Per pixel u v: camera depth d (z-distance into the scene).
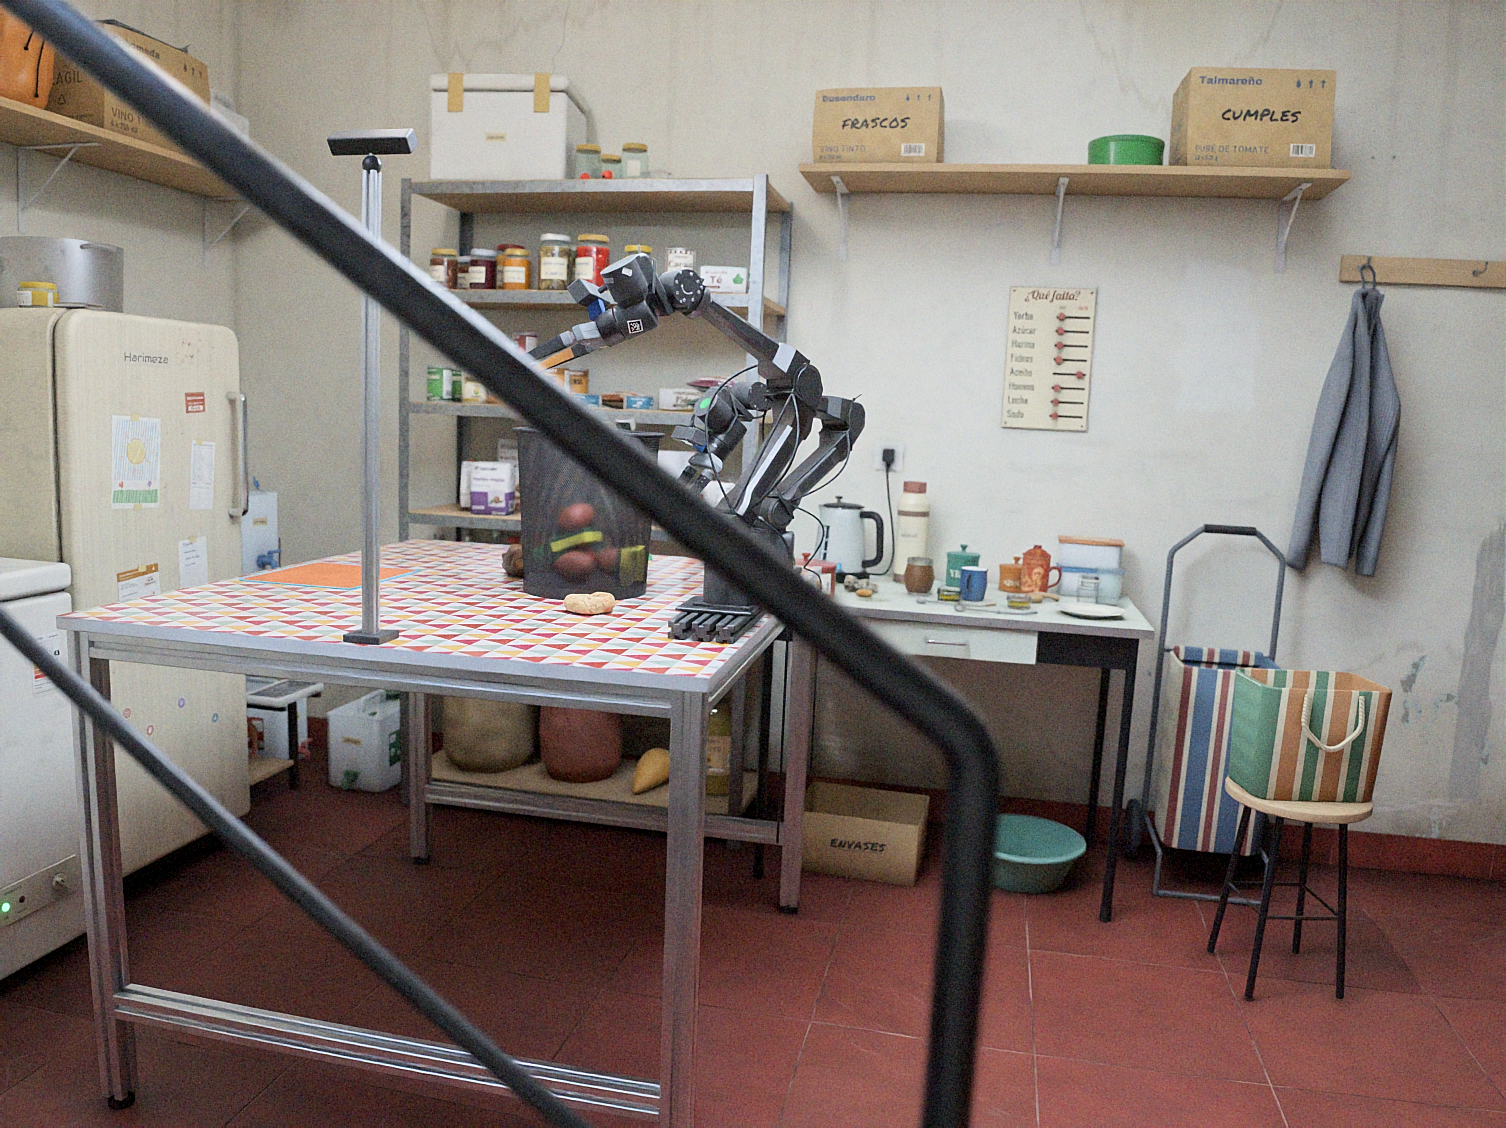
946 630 2.665
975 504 3.180
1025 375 3.089
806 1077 1.998
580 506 1.960
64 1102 1.784
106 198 3.033
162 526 2.527
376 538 1.572
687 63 3.190
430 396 3.132
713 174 3.217
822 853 2.913
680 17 3.176
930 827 3.289
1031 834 3.073
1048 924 2.666
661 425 3.351
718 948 2.482
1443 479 2.897
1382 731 2.252
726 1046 2.089
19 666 2.089
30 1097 1.788
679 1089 1.561
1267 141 2.649
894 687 0.597
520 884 2.767
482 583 2.141
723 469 3.327
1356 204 2.855
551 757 3.232
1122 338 3.032
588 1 3.228
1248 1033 2.188
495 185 2.961
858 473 3.241
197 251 3.420
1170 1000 2.315
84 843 1.711
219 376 2.681
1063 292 3.038
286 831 3.021
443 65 3.351
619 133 3.261
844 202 3.142
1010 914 2.715
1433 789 3.004
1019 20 2.978
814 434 3.254
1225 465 3.017
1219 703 2.769
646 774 3.204
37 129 2.542
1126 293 3.014
